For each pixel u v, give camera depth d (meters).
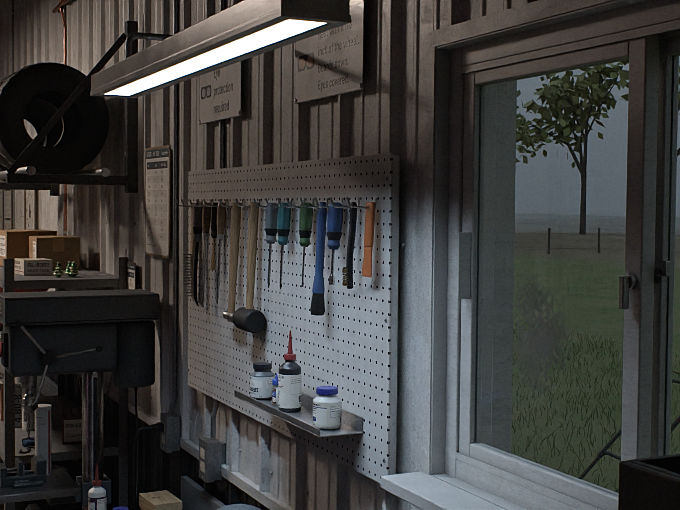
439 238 1.949
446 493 1.837
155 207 3.605
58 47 5.160
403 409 2.096
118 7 4.128
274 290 2.600
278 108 2.667
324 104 2.418
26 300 3.330
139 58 2.155
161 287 3.632
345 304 2.240
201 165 3.228
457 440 1.942
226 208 2.912
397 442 2.119
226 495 3.042
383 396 2.089
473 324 1.902
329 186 2.306
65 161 3.974
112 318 3.452
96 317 3.429
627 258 1.523
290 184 2.503
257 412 2.713
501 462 1.817
